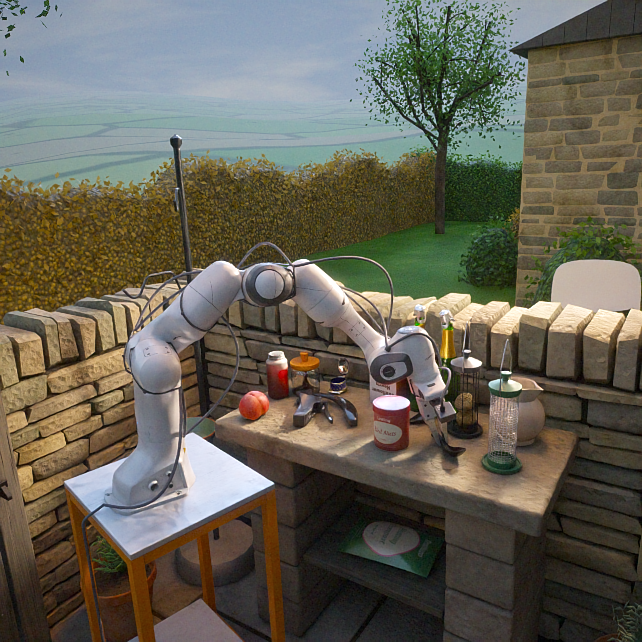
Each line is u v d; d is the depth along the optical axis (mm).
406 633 1942
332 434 1685
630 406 1581
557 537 1781
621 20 4502
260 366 2306
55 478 1977
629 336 1543
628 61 4630
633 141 4745
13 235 5262
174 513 1336
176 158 1918
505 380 1411
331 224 9841
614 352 1597
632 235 4919
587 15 4618
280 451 1675
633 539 1667
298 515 1825
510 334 1714
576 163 5019
